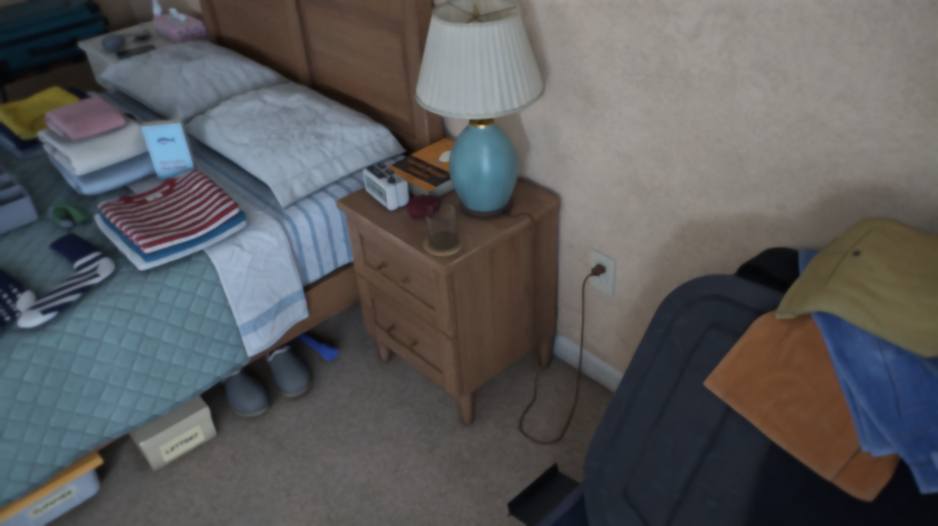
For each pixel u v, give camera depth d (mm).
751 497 1326
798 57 1411
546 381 2320
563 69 1860
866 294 1142
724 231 1716
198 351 1979
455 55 1670
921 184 1348
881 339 1174
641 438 1461
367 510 1982
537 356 2359
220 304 1986
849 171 1436
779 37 1421
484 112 1700
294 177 2176
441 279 1865
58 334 1745
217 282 1963
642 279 1981
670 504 1395
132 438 2205
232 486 2067
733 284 1392
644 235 1906
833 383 1235
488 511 1960
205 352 1994
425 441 2157
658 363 1465
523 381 2325
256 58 2931
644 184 1831
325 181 2212
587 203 2008
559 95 1909
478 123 1854
